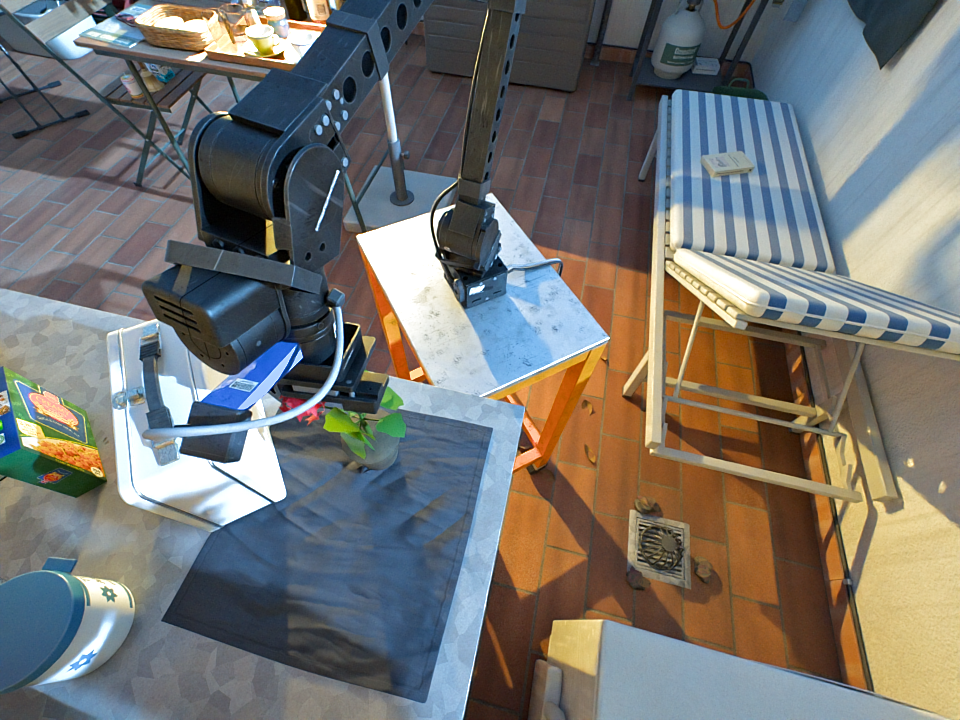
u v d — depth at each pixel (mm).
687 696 679
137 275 1883
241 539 544
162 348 488
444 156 2387
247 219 303
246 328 282
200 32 1403
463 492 580
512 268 836
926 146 1300
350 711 458
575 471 1463
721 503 1417
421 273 842
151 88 1823
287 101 266
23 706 457
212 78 2763
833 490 1200
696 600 1268
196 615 500
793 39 2315
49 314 722
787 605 1267
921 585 1035
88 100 2593
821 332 907
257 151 254
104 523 552
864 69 1670
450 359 739
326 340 369
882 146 1479
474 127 587
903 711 677
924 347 869
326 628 496
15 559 529
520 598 1260
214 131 261
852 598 1201
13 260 1913
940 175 1230
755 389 1646
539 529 1362
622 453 1500
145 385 443
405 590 517
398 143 1843
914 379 1166
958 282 1107
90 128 2445
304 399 416
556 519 1379
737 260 1375
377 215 2026
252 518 557
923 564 1041
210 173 266
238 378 314
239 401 296
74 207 2101
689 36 2433
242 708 458
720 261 1278
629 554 1328
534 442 1300
